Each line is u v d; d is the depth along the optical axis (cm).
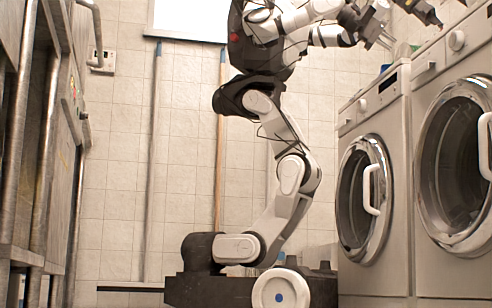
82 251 303.1
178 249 312.8
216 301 224.8
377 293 199.8
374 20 217.8
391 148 196.6
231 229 320.3
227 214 321.4
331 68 349.2
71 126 216.0
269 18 218.0
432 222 162.6
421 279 175.1
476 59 154.4
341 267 234.6
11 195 126.0
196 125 326.9
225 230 319.6
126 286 298.6
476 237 141.4
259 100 249.1
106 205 309.6
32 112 182.0
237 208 323.0
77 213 299.9
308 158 239.6
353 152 219.1
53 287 226.9
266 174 324.3
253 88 268.2
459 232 149.2
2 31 111.9
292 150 242.3
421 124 171.8
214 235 250.4
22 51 131.6
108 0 329.7
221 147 322.5
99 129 316.0
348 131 237.5
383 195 192.5
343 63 351.4
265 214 242.2
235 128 331.0
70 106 198.2
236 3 241.3
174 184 318.6
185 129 325.2
